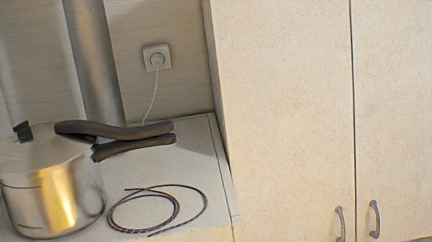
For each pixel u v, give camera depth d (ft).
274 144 4.482
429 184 4.801
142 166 4.625
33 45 5.107
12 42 5.072
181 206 3.989
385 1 4.129
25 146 3.646
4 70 5.163
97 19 4.405
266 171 4.567
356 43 4.233
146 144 3.895
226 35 4.102
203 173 4.399
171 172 4.474
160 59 5.076
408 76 4.385
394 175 4.722
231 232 3.743
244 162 4.514
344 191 4.725
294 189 4.662
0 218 4.091
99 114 4.674
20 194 3.614
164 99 5.454
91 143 3.766
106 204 4.041
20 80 5.219
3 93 5.241
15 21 5.001
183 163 4.593
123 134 3.841
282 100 4.346
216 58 4.229
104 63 4.542
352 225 4.870
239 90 4.276
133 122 5.510
